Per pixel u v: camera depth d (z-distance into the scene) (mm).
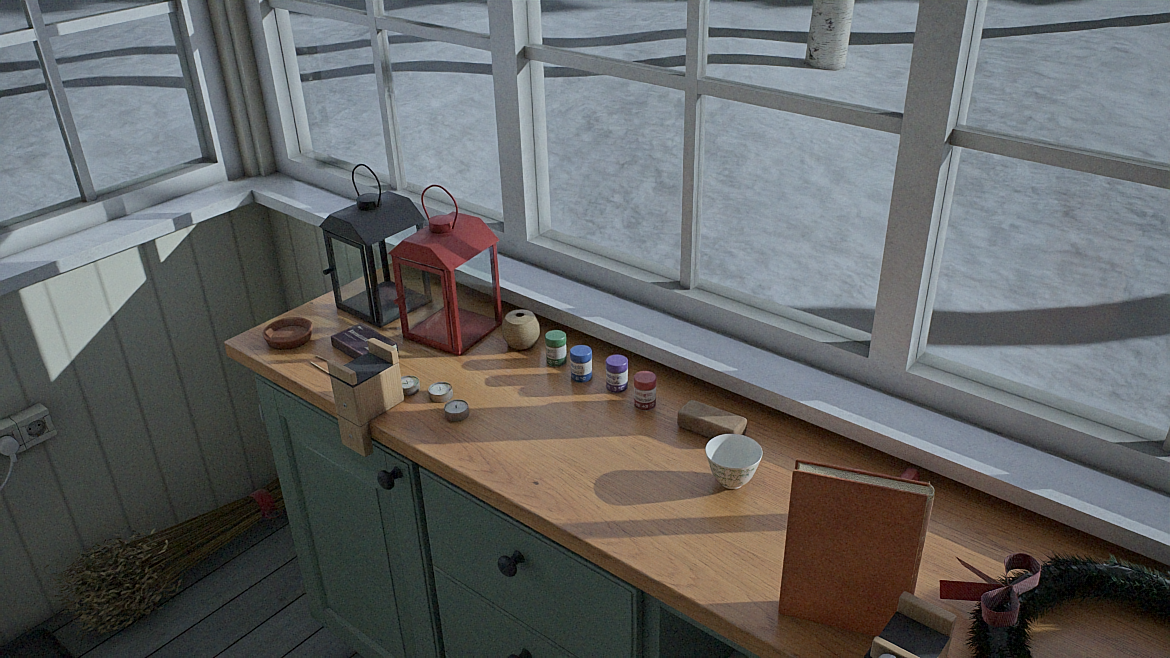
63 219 2051
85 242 2032
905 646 1032
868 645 1132
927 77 1249
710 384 1609
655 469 1421
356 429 1540
